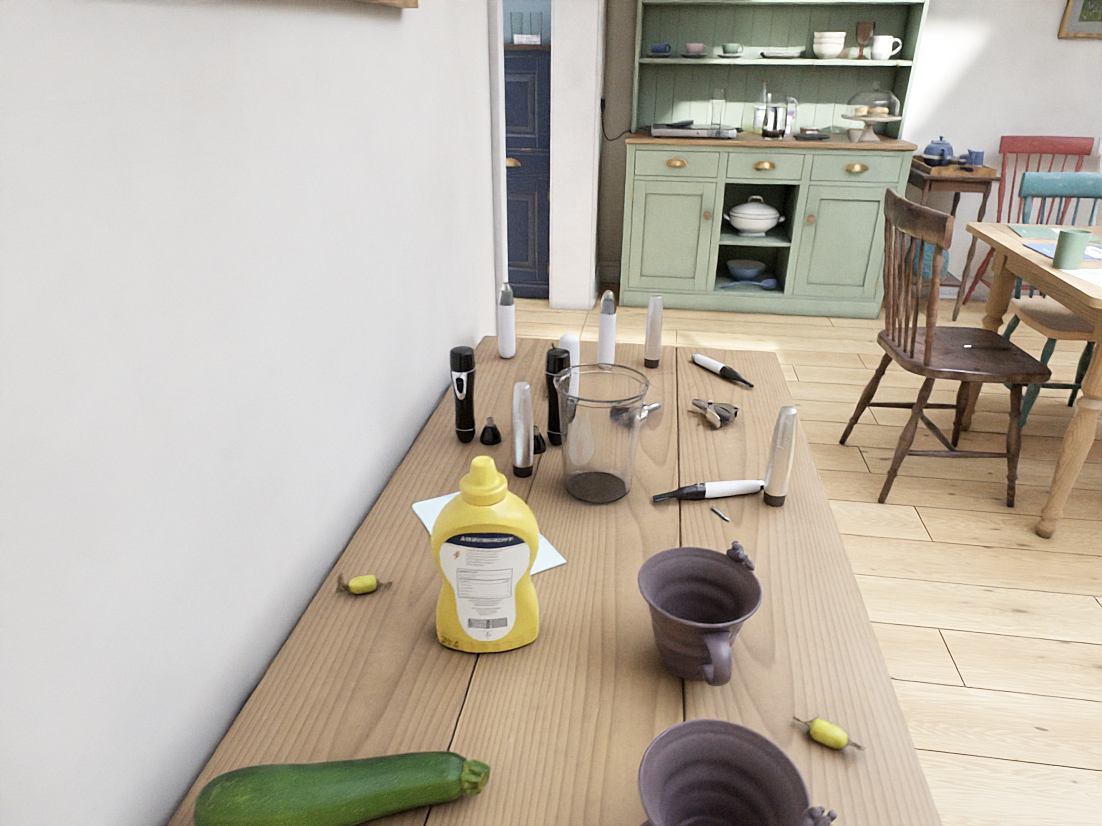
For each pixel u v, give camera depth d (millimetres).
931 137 3975
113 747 502
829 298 3947
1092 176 2656
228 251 597
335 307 807
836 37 3630
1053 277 1995
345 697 644
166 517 542
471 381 1012
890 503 2351
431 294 1154
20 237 401
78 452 453
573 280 3997
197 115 545
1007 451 2282
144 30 484
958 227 4150
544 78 3728
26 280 407
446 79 1154
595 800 557
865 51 3816
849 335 3732
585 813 548
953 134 3954
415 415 1116
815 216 3779
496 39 1402
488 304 1562
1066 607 1917
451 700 642
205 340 574
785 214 4165
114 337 476
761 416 1142
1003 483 2468
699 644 629
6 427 400
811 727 604
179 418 549
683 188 3811
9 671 413
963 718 1596
